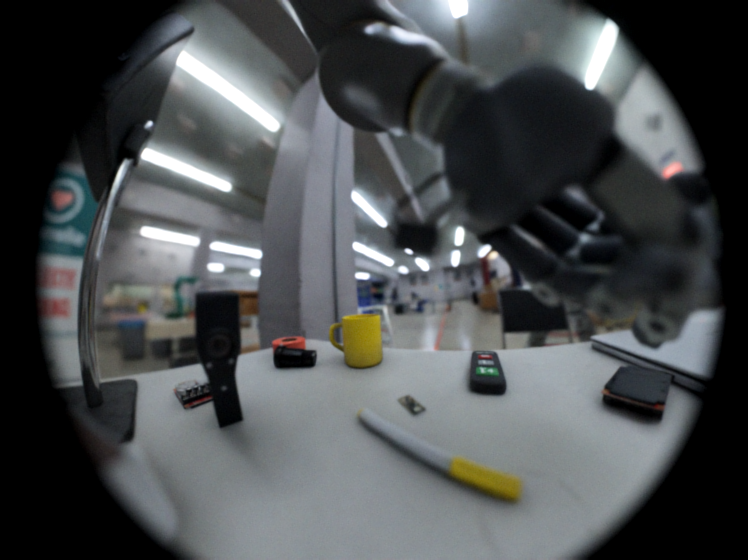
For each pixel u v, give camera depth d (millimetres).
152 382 120
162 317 952
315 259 711
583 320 662
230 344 104
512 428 90
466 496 50
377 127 123
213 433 85
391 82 66
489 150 56
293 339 364
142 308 1988
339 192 941
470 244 9817
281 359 251
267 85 1356
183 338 1878
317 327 671
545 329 647
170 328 898
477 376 162
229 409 102
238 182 3086
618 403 58
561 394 104
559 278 69
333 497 56
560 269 72
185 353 1820
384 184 3059
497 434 89
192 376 172
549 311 659
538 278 82
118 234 2561
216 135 1797
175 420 80
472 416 117
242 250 7257
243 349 1097
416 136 95
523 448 69
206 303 99
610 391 63
